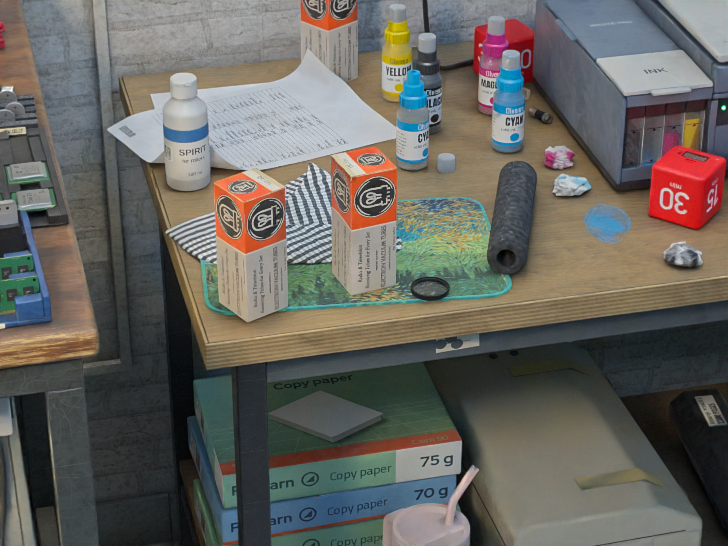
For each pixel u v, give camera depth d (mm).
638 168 2090
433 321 1887
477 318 1898
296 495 2279
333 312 1887
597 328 1988
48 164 1752
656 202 2044
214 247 1986
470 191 2109
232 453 2276
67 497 1610
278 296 1877
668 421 2692
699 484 2564
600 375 2585
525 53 2332
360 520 2324
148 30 2368
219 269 1877
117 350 2594
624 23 2197
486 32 2236
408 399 2376
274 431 2315
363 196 1855
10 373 1534
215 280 1936
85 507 1620
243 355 1852
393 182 1862
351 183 1843
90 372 2590
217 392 2390
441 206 2074
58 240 1650
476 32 2349
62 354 1525
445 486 2335
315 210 2046
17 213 1625
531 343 1977
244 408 1927
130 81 2363
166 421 2673
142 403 2648
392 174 1858
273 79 2368
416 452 2291
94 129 2419
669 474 2393
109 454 2678
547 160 2159
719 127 2088
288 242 1988
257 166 2159
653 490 2320
